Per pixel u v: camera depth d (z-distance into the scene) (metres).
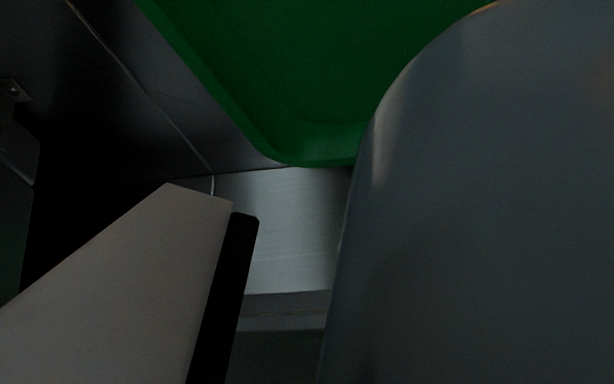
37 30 0.699
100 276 0.064
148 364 0.058
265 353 0.851
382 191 0.098
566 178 0.084
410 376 0.076
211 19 0.674
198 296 0.065
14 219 0.773
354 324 0.088
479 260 0.081
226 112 0.747
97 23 0.691
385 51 0.704
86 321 0.060
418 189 0.092
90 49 0.718
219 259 0.071
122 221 0.070
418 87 0.105
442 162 0.093
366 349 0.083
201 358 0.062
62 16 0.684
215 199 0.076
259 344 0.855
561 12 0.102
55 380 0.055
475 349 0.075
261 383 0.843
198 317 0.063
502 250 0.081
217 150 0.839
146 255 0.067
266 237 0.841
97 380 0.056
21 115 0.800
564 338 0.072
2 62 0.735
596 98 0.090
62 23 0.691
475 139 0.093
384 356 0.080
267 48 0.705
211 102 0.775
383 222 0.094
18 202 0.779
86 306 0.061
